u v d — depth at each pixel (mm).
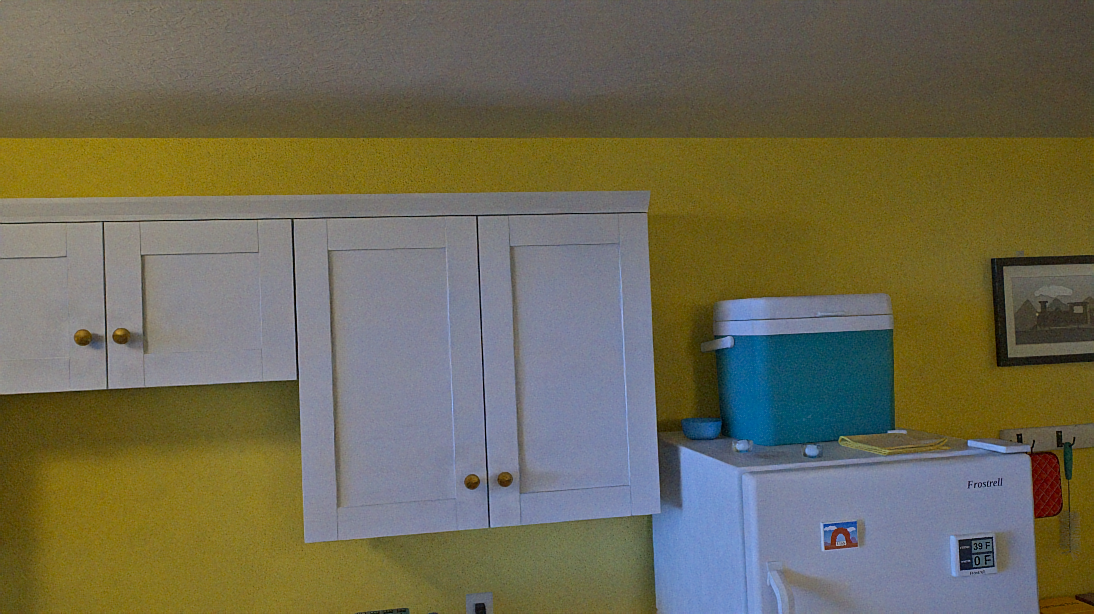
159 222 1717
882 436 1829
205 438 2023
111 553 1978
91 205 1678
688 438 2034
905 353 2360
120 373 1695
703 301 2259
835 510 1570
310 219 1771
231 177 2053
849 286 2336
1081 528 2442
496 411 1827
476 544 2130
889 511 1589
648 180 2242
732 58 1591
